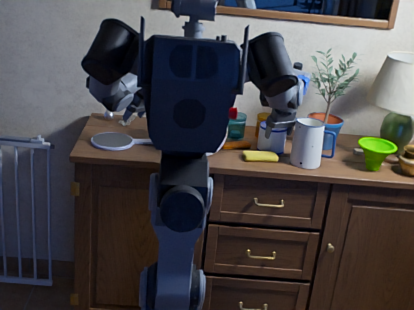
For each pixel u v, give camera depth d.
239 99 2.540
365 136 2.578
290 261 2.325
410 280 2.357
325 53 2.461
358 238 2.280
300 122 2.168
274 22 2.411
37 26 2.417
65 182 2.696
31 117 2.572
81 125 2.587
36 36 2.433
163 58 1.428
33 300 2.695
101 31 1.572
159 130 1.500
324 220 2.269
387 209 2.230
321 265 2.325
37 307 2.653
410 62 2.351
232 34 2.430
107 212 2.235
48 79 2.505
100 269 2.336
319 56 2.466
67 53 2.461
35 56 2.466
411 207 2.231
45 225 2.785
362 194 2.201
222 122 1.495
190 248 1.751
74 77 2.502
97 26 2.417
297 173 2.157
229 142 2.335
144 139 2.291
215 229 2.261
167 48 1.423
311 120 2.229
